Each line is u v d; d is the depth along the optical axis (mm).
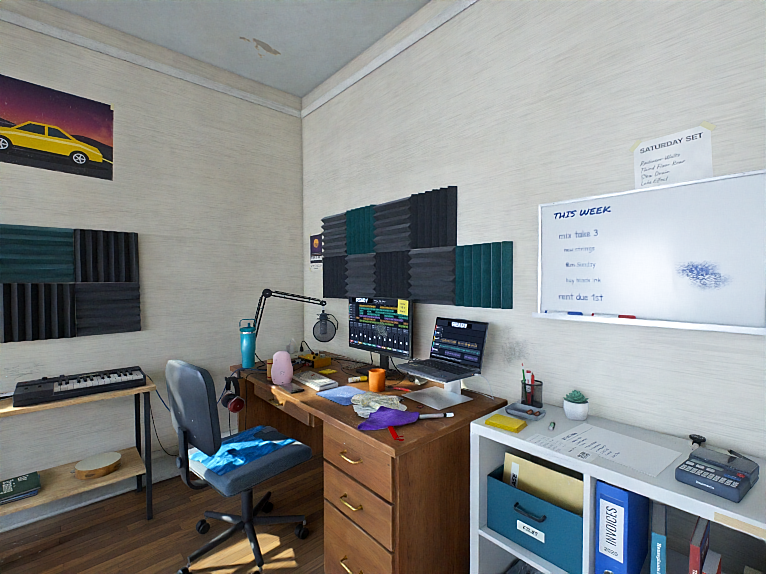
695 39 1128
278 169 2813
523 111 1548
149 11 1980
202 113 2442
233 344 2611
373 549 1261
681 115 1157
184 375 1479
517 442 1164
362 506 1302
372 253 2317
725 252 1079
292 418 2511
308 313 2935
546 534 1137
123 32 2146
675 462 1007
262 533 1825
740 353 1069
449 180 1848
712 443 1120
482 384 1730
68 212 1998
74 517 1954
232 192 2584
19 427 1886
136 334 2219
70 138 1996
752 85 1038
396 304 1934
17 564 1632
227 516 1783
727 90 1077
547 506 1133
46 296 1919
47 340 1951
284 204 2853
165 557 1670
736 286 1063
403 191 2096
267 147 2751
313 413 1513
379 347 2046
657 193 1198
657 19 1197
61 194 1977
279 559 1655
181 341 2385
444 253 1839
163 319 2313
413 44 2012
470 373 1534
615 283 1295
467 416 1415
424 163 1971
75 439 2037
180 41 2230
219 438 1434
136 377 1905
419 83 1985
